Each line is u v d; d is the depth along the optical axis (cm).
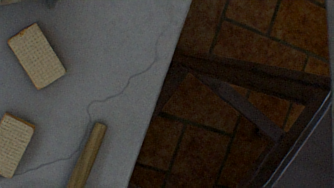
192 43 142.5
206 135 147.5
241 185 139.4
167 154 144.6
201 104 145.8
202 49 143.6
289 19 150.9
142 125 47.2
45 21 43.3
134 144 47.2
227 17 144.8
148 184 144.1
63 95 44.6
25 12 42.7
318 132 68.0
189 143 146.2
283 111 154.4
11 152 42.4
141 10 45.8
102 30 44.9
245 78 93.1
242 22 146.3
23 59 41.7
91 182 46.4
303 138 68.1
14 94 43.3
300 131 70.0
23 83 43.4
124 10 45.3
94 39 44.8
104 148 46.4
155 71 46.9
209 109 146.7
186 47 142.1
